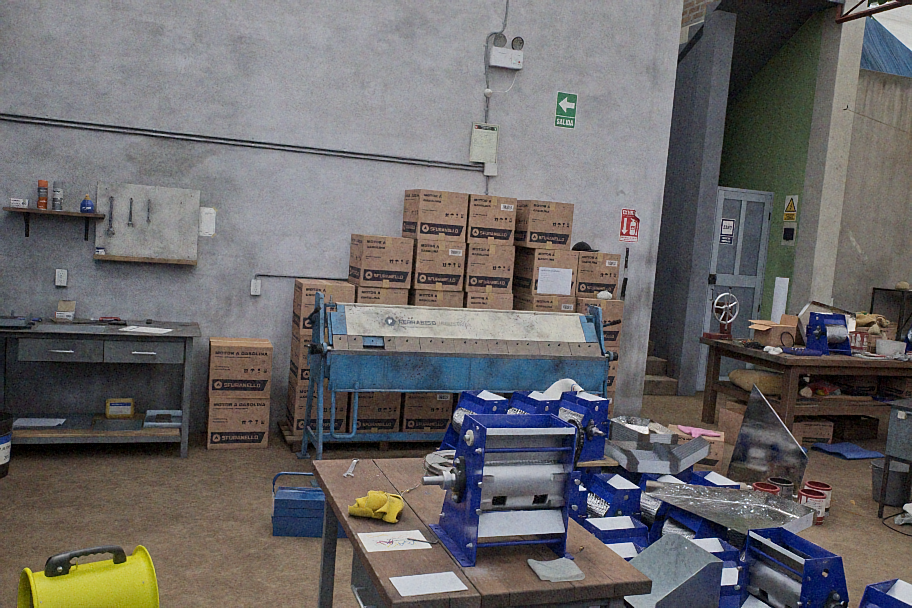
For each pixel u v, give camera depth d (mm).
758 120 10127
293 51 6107
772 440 5891
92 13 5630
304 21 6109
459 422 4747
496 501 2143
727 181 10637
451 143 6601
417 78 6447
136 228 5853
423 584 1941
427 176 6565
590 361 5892
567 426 2166
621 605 2113
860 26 9016
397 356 5397
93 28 5643
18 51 5507
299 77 6143
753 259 9820
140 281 5931
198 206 5978
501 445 2135
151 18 5758
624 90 7070
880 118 9575
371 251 5996
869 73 9445
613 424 6507
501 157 6760
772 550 2800
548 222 6458
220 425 5790
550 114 6863
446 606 1892
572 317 6070
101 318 5728
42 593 2747
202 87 5922
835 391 7441
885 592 2464
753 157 10184
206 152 5982
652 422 6636
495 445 2129
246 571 3869
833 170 9117
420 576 1984
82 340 5227
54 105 5616
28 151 5595
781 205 9681
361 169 6380
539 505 2168
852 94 9086
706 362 9761
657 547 3189
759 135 10098
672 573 3229
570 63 6871
